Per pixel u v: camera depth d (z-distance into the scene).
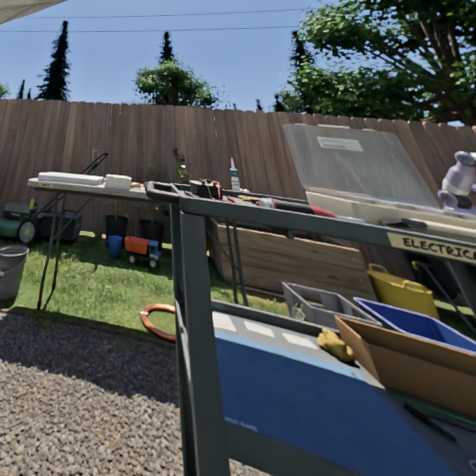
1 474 0.977
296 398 0.607
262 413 0.559
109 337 1.626
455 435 0.616
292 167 3.475
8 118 4.359
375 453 0.534
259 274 2.554
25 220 3.039
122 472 1.012
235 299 1.905
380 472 0.506
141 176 3.683
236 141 3.690
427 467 0.535
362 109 10.065
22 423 1.133
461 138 3.393
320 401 0.613
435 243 0.554
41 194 3.791
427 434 0.601
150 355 1.514
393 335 0.808
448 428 0.628
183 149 3.745
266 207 0.638
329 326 1.595
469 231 0.656
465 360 0.782
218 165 3.599
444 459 0.560
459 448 0.590
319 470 0.473
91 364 1.420
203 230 0.605
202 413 0.506
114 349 1.534
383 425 0.592
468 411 0.677
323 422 0.567
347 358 0.752
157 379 1.372
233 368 0.655
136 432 1.137
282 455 0.482
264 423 0.541
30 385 1.285
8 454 1.036
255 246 2.636
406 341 0.802
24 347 1.502
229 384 0.610
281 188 3.399
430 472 0.528
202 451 0.492
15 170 3.987
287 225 0.590
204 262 0.583
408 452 0.551
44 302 1.912
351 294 2.436
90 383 1.320
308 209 0.633
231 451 0.489
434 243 0.554
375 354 0.718
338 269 2.504
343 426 0.569
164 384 1.354
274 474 0.477
